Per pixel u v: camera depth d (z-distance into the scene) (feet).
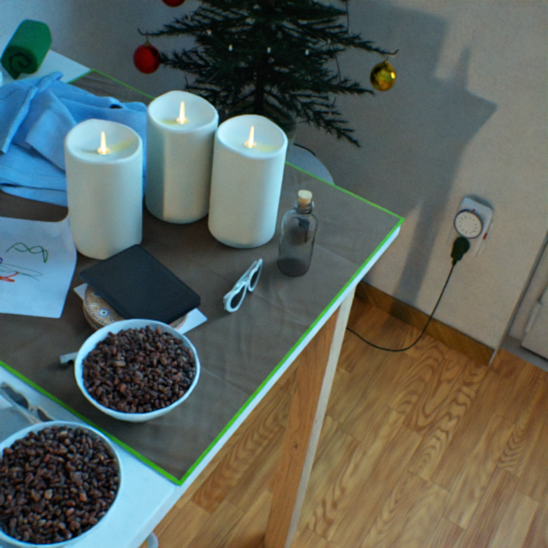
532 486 5.475
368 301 6.581
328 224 3.249
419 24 5.153
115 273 2.751
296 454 4.199
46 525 1.953
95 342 2.427
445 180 5.643
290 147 4.971
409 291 6.347
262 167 2.830
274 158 2.835
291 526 4.645
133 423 2.409
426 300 6.299
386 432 5.648
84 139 2.784
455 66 5.166
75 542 2.112
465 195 5.617
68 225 2.948
